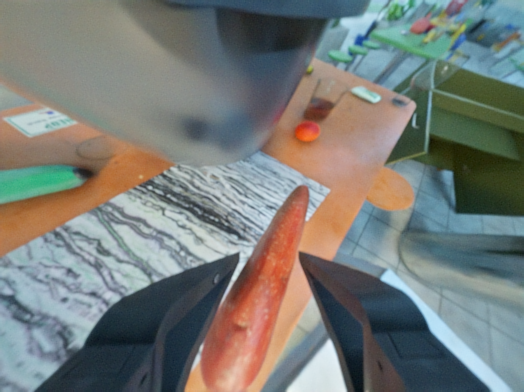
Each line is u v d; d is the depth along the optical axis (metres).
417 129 0.673
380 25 3.450
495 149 1.030
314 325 0.686
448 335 0.296
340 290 0.058
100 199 0.201
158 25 0.054
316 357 0.247
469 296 0.680
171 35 0.058
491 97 0.995
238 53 0.074
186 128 0.119
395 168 1.382
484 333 0.788
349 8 0.070
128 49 0.059
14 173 0.163
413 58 3.856
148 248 0.179
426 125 0.636
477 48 7.367
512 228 1.233
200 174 0.244
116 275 0.161
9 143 0.219
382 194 0.653
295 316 0.171
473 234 0.736
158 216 0.199
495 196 1.053
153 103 0.088
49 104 0.093
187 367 0.053
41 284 0.148
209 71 0.077
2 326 0.131
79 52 0.058
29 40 0.053
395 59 1.427
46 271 0.153
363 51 1.860
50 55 0.058
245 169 0.264
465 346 0.291
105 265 0.164
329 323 0.066
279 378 0.245
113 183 0.215
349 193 0.280
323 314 0.072
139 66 0.066
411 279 0.872
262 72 0.093
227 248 0.193
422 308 0.314
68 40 0.053
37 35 0.051
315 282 0.087
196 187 0.230
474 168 1.241
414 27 1.499
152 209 0.203
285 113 0.382
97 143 0.244
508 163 1.069
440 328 0.300
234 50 0.072
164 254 0.178
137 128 0.113
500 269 0.564
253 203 0.233
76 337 0.134
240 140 0.172
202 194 0.226
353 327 0.064
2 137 0.222
